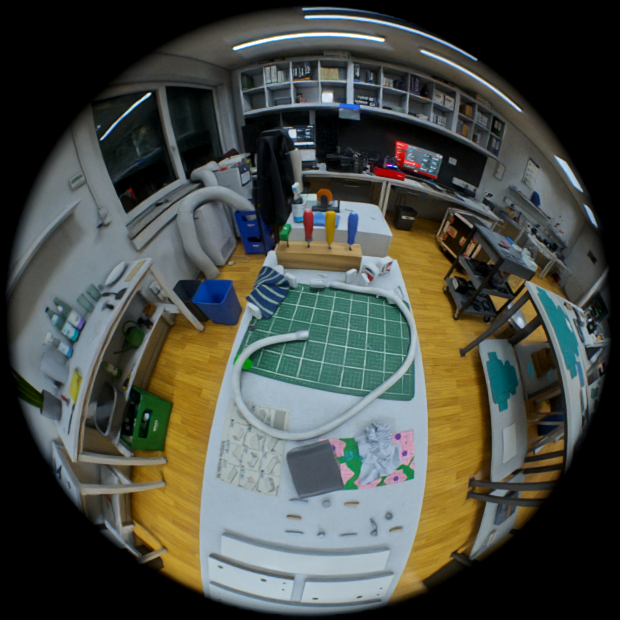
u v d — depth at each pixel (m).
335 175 1.705
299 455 0.224
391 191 2.338
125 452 0.460
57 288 0.289
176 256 1.391
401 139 1.583
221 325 1.395
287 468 0.273
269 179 0.975
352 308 0.497
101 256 0.605
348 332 0.453
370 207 1.016
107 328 0.488
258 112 1.329
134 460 0.455
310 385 0.379
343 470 0.266
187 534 0.353
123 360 0.806
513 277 1.533
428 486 0.612
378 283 0.555
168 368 1.156
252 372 0.398
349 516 0.198
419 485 0.218
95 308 0.555
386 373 0.385
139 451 0.698
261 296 0.506
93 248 0.525
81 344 0.414
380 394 0.346
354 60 0.590
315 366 0.405
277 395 0.369
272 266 0.576
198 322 1.292
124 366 0.782
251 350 0.387
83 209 0.353
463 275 1.703
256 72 0.834
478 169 1.446
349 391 0.367
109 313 0.526
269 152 0.844
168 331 1.365
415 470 0.243
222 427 0.320
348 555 0.119
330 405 0.353
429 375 1.084
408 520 0.164
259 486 0.245
